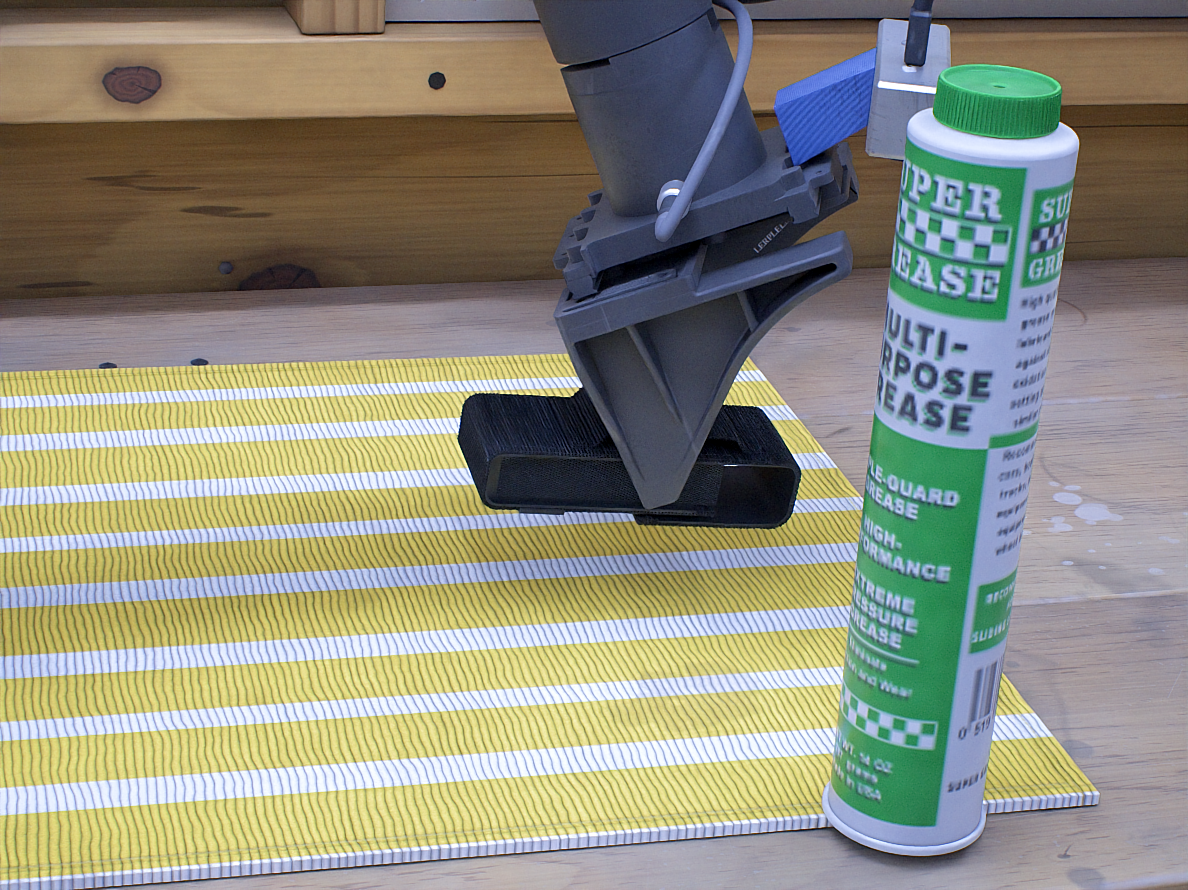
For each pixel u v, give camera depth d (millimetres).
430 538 950
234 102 1100
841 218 1277
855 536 976
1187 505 1036
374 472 1002
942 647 741
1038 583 960
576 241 876
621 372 866
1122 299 1265
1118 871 777
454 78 1123
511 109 1137
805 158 852
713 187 845
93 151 1156
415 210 1211
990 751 830
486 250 1230
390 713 828
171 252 1186
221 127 1168
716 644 887
